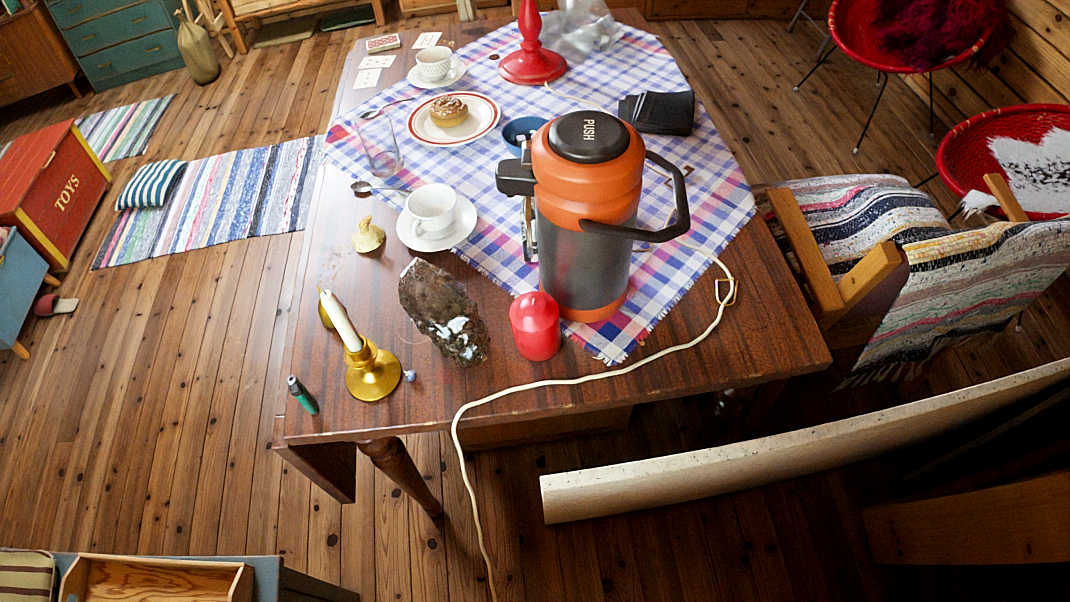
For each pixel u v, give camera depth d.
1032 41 1.634
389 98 1.173
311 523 1.327
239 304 1.782
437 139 1.044
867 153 2.128
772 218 1.254
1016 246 0.757
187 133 2.481
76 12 2.472
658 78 1.172
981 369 1.479
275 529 1.316
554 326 0.698
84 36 2.606
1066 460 1.137
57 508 1.327
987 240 0.752
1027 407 1.224
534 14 1.086
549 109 1.109
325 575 1.245
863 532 1.232
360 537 1.305
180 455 1.445
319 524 1.326
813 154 2.125
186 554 1.266
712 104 2.350
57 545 1.255
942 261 0.751
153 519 1.322
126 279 1.890
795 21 2.743
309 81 2.666
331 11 3.226
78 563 0.797
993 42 1.694
